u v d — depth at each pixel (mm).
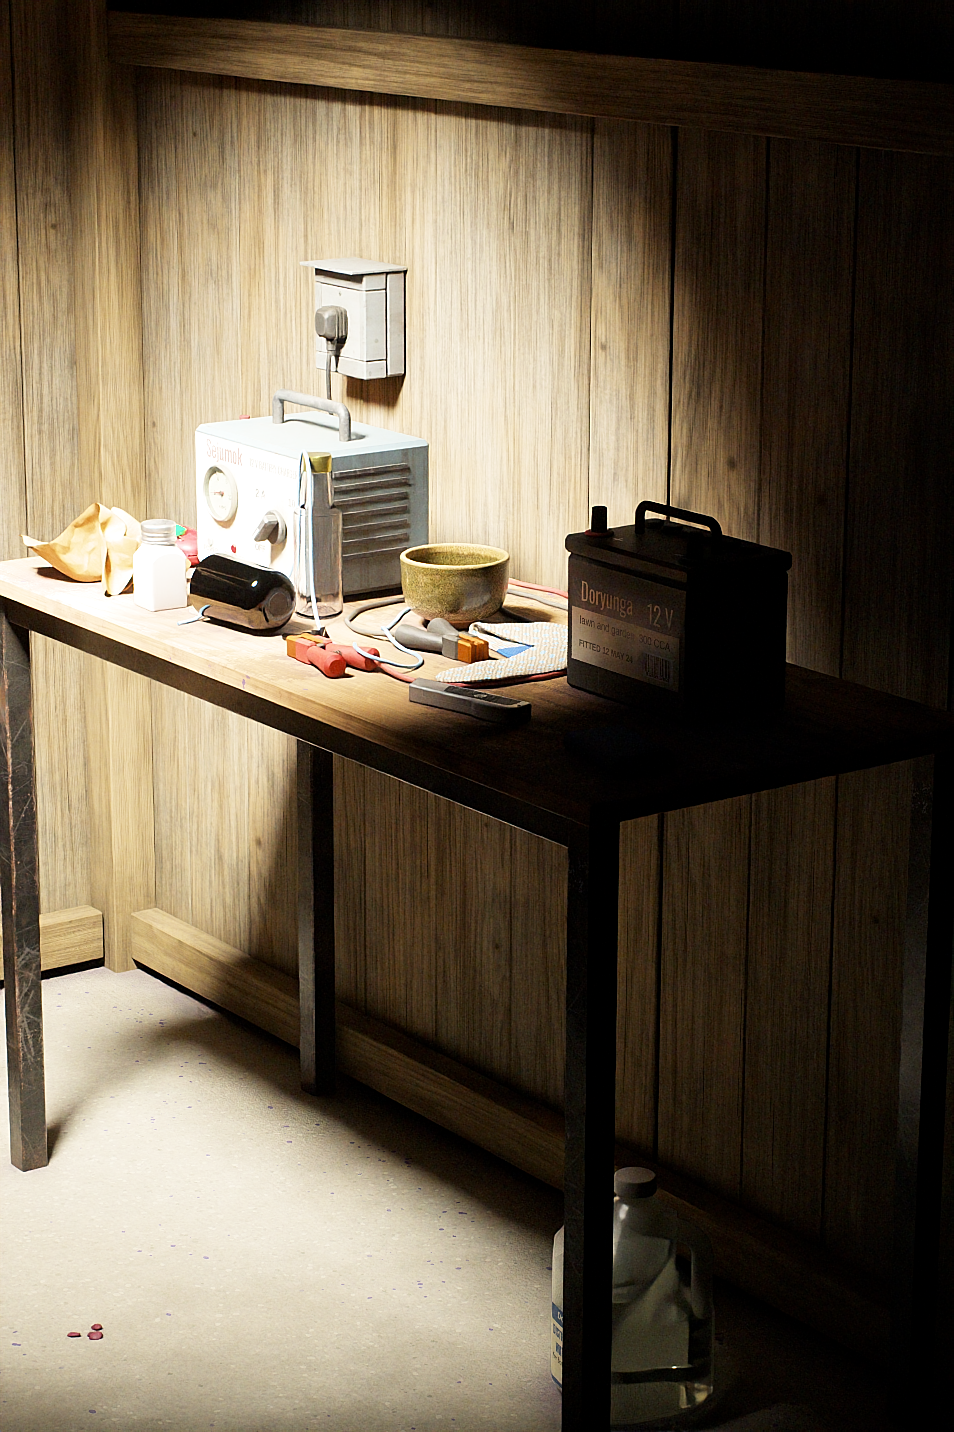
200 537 3763
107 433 4466
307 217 4085
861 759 3059
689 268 3488
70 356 4485
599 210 3600
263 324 4208
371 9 3901
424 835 4081
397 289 3921
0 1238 3783
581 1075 2973
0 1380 3435
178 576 3589
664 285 3527
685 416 3532
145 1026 4460
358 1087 4245
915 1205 3273
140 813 4633
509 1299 3630
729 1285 3668
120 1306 3609
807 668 3429
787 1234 3592
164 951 4592
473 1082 4028
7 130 4354
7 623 3792
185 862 4595
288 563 3614
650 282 3546
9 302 4411
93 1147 4047
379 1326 3563
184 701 4528
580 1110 2982
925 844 3179
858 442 3311
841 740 3082
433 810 4055
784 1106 3573
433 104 3826
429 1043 4145
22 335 4436
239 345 4266
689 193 3469
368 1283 3669
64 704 4600
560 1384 3391
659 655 3140
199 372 4358
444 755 3050
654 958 3727
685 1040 3702
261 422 3750
